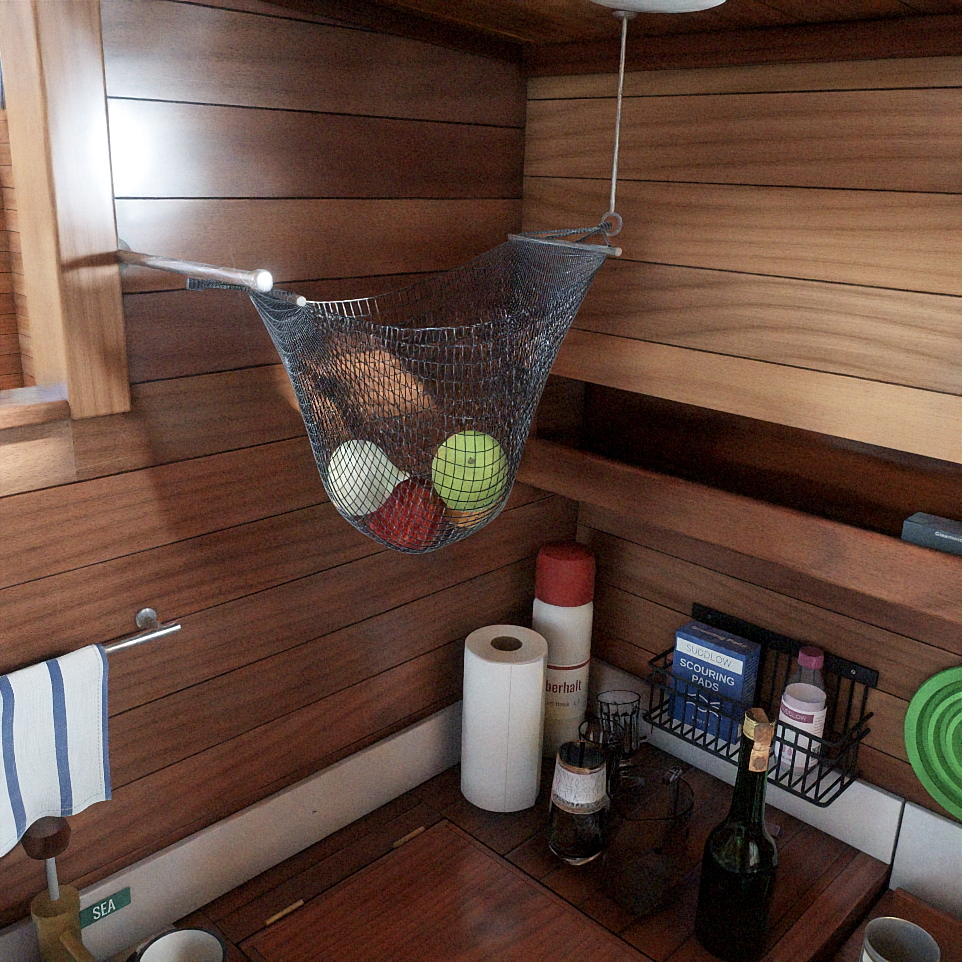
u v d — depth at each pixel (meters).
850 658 1.247
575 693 1.423
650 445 1.401
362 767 1.287
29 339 2.962
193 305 0.967
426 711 1.378
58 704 0.901
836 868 1.242
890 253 0.952
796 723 1.222
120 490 0.957
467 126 1.173
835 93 0.959
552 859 1.243
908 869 1.233
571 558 1.363
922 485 1.133
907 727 1.151
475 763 1.321
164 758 1.071
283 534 1.117
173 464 0.993
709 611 1.382
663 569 1.433
